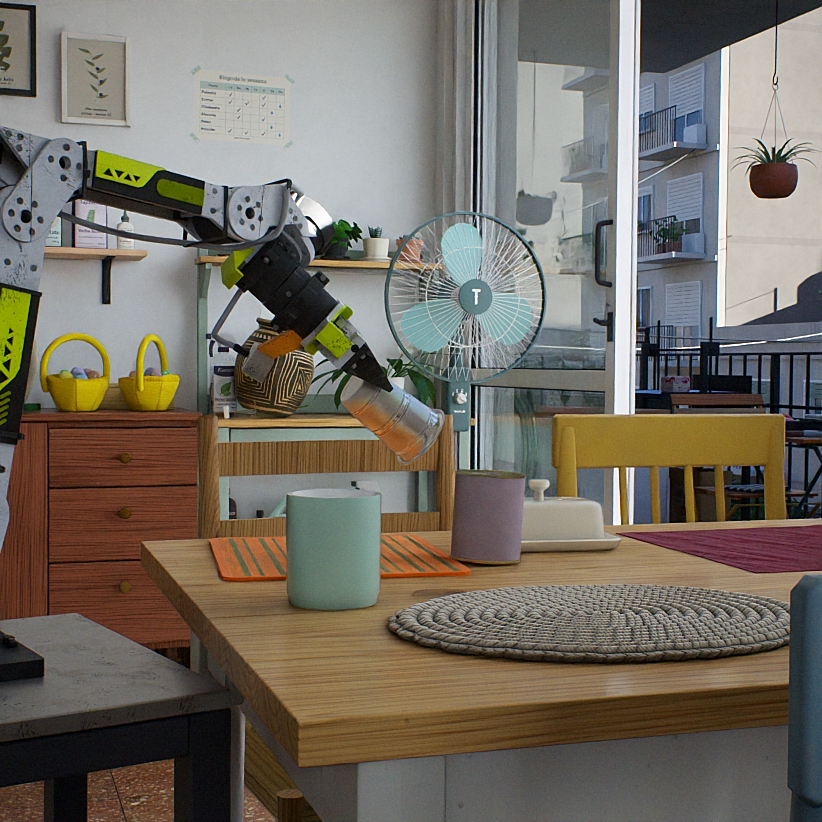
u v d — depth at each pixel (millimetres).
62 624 1332
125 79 3908
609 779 890
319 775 958
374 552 1116
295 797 1496
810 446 4362
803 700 480
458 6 4131
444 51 4159
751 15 5595
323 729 764
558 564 1365
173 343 4003
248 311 4072
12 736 977
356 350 1337
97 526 3531
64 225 3893
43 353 3584
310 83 4108
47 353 3581
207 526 1834
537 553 1443
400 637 994
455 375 3248
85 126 3902
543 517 1460
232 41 4028
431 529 1978
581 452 2055
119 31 3923
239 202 1306
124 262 3950
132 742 1030
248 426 3644
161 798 2886
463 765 856
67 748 1002
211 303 4035
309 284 1358
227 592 1183
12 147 1138
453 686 844
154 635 3588
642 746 897
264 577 1246
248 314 4072
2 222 1129
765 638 964
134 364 3969
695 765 910
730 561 1390
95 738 1014
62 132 3882
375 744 775
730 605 1093
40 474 3480
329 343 1301
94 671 1131
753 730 924
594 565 1360
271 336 3715
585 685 850
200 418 1845
